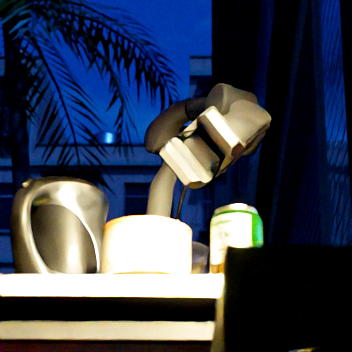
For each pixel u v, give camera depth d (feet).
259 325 1.878
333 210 10.054
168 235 4.161
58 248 4.547
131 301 3.852
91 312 3.885
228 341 1.866
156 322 3.863
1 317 3.887
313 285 1.909
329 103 10.417
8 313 3.893
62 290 3.786
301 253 1.935
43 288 3.791
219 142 4.849
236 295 1.901
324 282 1.912
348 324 1.880
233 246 1.939
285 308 1.891
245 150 5.354
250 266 1.923
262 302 1.896
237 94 5.510
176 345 4.456
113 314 3.880
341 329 1.876
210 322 3.857
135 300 3.839
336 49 9.825
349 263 1.927
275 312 1.888
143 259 4.092
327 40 10.644
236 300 1.897
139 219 4.163
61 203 4.654
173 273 4.074
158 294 3.770
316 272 1.920
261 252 1.935
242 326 1.877
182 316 3.869
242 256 1.932
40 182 4.616
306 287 1.908
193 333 3.842
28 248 4.458
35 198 4.605
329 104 10.417
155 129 6.118
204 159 4.892
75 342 3.880
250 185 24.056
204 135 4.859
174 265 4.127
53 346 4.500
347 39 9.364
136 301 3.851
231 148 4.664
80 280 3.800
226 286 1.911
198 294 3.766
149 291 3.776
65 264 4.513
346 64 9.260
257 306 1.892
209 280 3.786
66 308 3.894
